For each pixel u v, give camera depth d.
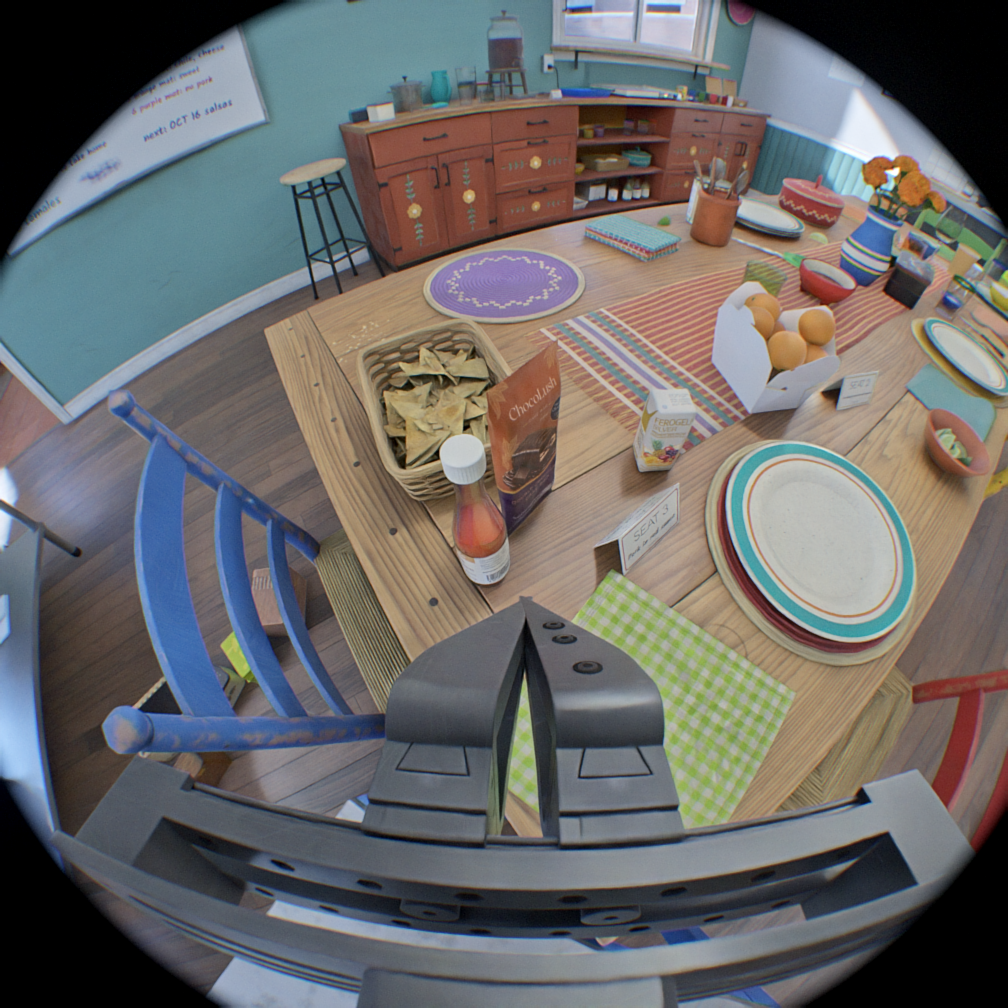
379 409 0.474
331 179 1.785
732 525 0.391
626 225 0.759
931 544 0.392
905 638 0.339
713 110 2.085
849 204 1.122
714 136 2.199
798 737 0.305
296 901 0.057
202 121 1.166
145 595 0.290
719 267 0.721
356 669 1.071
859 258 0.663
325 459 0.486
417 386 0.492
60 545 1.180
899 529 0.379
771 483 0.423
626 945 0.686
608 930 0.054
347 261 2.232
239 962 0.217
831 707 0.315
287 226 1.862
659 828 0.050
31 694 0.752
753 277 0.701
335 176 1.783
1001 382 0.537
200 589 1.200
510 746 0.096
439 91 1.542
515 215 2.144
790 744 0.303
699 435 0.481
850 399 0.502
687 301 0.640
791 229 0.809
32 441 1.729
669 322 0.605
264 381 1.724
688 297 0.648
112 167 1.060
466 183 1.837
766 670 0.340
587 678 0.073
